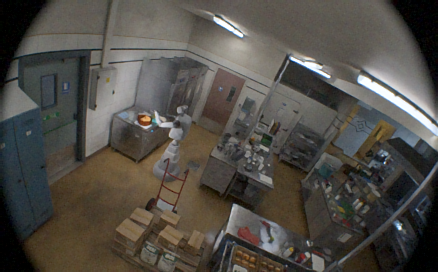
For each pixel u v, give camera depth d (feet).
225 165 12.685
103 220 9.382
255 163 14.230
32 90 6.964
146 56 13.340
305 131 19.810
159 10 12.109
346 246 12.139
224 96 20.061
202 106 21.077
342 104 20.081
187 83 15.329
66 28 6.877
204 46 18.533
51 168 9.787
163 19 13.053
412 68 2.148
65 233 8.045
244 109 19.627
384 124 28.604
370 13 1.477
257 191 14.891
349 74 7.824
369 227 16.428
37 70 6.794
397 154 16.041
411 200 5.159
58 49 6.994
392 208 16.490
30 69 6.450
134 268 8.133
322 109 20.297
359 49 2.973
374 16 1.484
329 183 15.711
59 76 7.998
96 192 10.520
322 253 9.066
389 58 2.449
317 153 20.407
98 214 9.527
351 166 26.367
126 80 12.489
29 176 6.160
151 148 14.753
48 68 7.267
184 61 16.915
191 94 17.631
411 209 18.091
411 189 17.282
